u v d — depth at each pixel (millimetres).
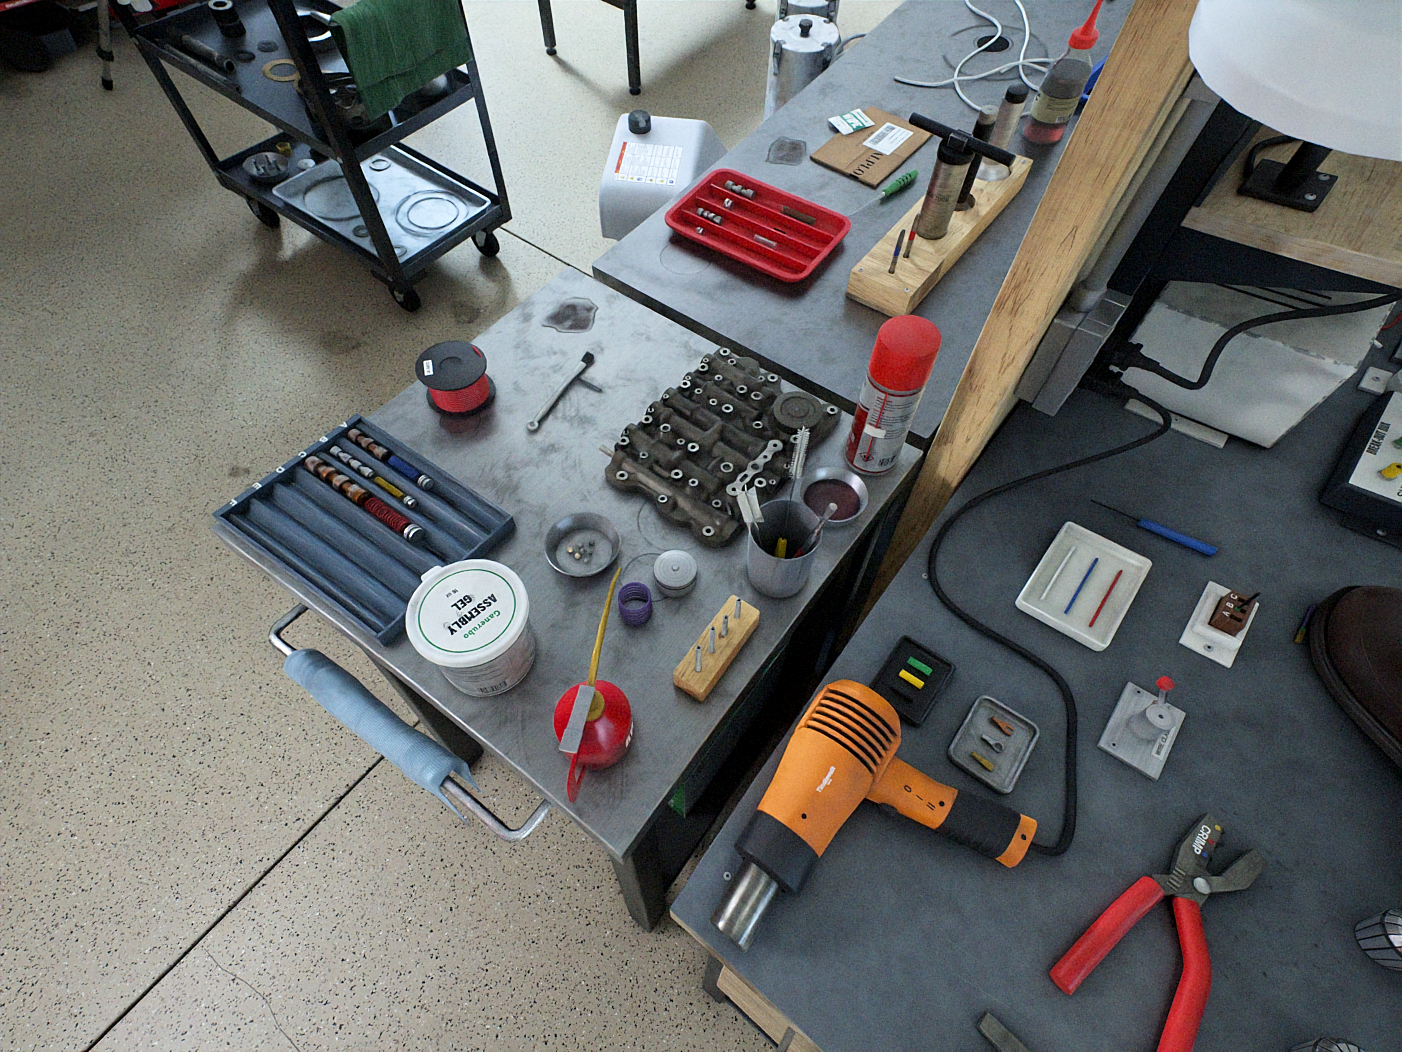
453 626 727
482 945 1481
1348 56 363
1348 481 915
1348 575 891
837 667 820
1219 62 396
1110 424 1009
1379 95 359
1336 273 779
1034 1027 659
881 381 838
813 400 978
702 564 889
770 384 1024
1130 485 956
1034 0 1588
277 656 1792
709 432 957
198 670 1776
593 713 706
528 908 1512
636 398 1032
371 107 1886
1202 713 802
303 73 1797
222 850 1576
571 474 960
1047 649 836
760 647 832
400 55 1850
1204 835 727
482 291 2480
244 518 909
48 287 2430
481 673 742
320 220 2334
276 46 2229
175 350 2308
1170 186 794
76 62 3056
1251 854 722
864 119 1375
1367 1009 679
